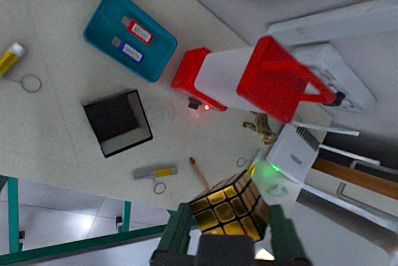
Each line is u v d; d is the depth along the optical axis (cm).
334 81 41.4
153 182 45.6
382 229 149.0
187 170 48.9
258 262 13.8
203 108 47.4
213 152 51.3
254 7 37.1
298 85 28.7
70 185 38.2
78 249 43.6
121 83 38.5
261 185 61.7
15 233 92.5
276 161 57.9
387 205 76.7
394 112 51.1
